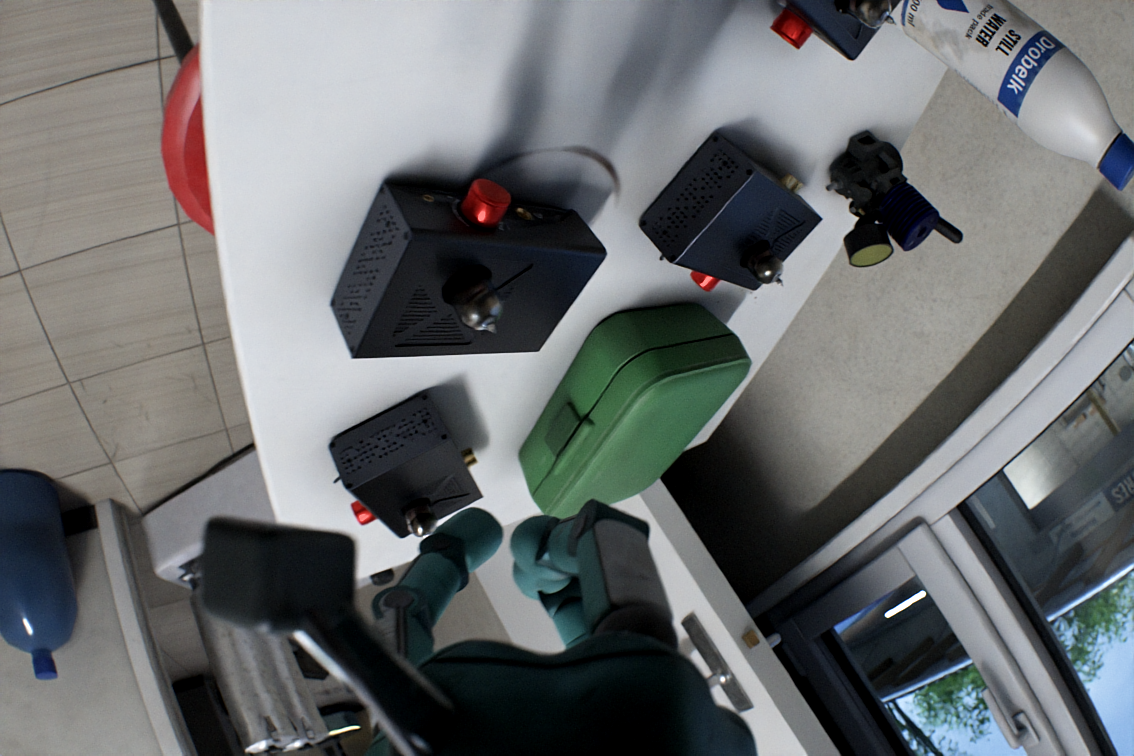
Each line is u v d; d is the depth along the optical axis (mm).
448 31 254
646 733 113
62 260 926
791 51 365
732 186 381
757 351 734
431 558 223
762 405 1017
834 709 1065
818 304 873
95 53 711
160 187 958
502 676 123
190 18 769
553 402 553
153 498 1567
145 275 1068
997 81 303
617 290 483
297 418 405
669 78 339
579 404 520
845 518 911
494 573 1489
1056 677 673
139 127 852
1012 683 712
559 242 340
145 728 1137
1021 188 568
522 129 319
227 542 94
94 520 1409
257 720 1315
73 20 649
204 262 1132
